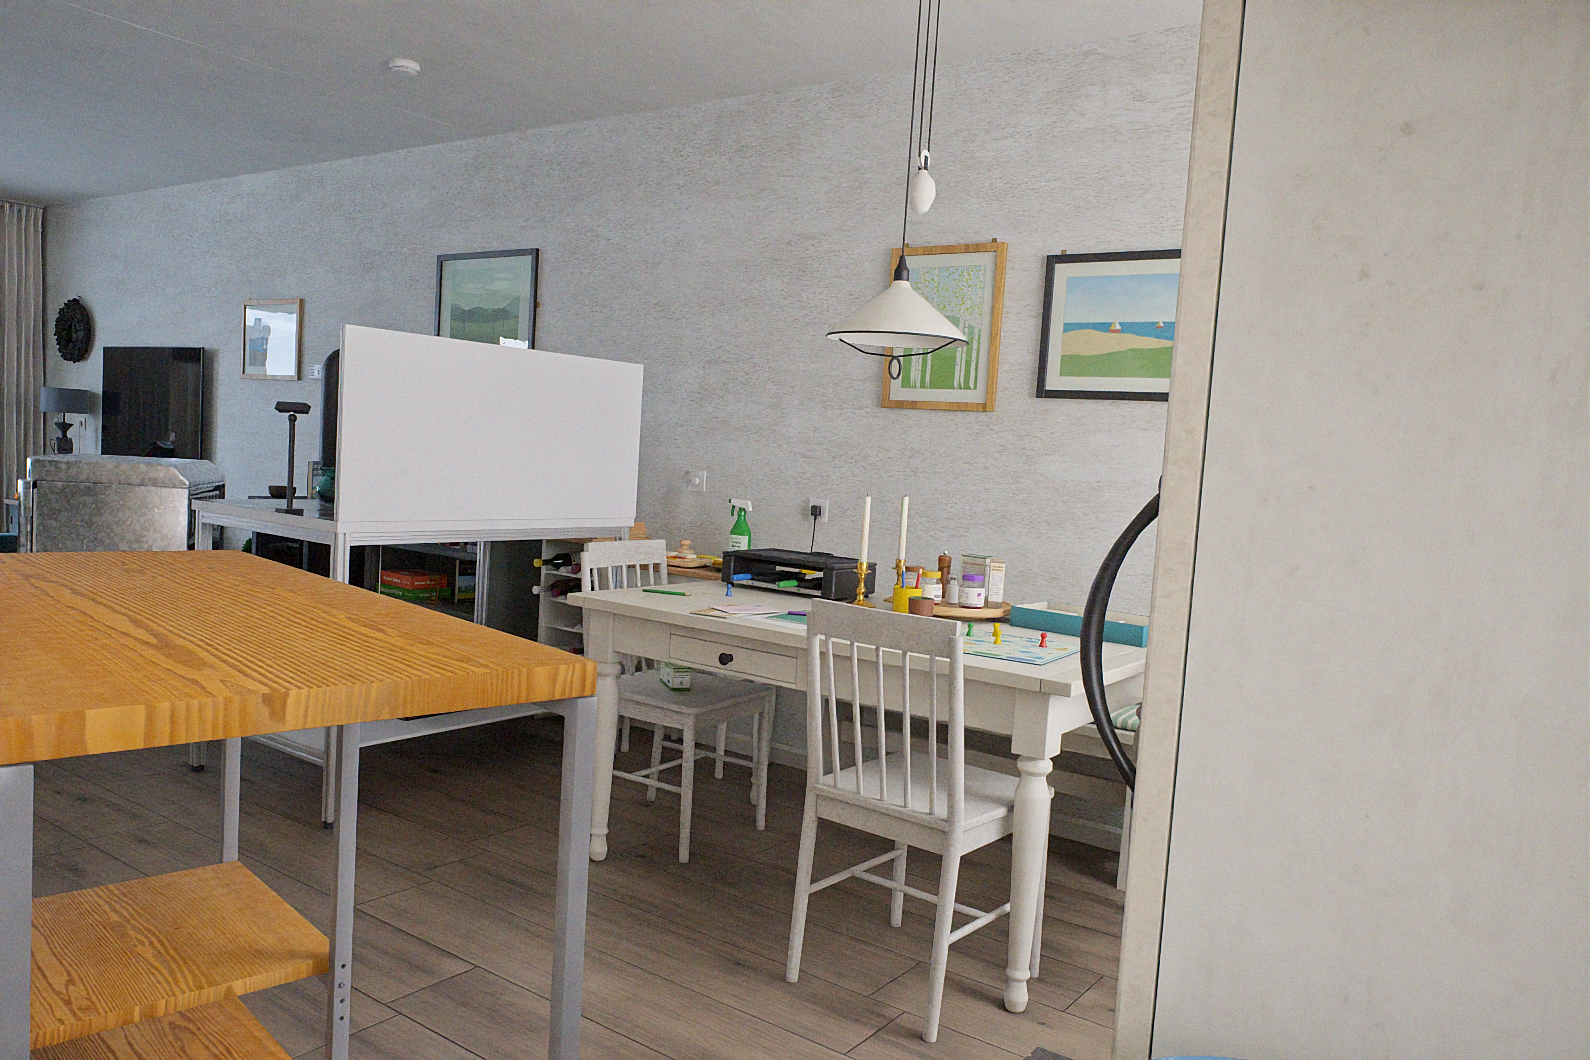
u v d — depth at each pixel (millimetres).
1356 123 502
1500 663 476
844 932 2935
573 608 5014
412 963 2617
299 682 977
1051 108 3773
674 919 2949
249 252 6591
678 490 4749
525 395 3849
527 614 5158
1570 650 462
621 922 2910
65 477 4760
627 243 4883
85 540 4787
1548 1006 469
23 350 8018
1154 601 561
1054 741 2515
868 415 4207
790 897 3141
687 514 4723
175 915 1690
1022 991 2557
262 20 3995
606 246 4954
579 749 1148
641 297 4843
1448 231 483
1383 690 501
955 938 2451
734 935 2875
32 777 829
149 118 5452
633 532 4748
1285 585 524
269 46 4272
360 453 3380
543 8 3713
